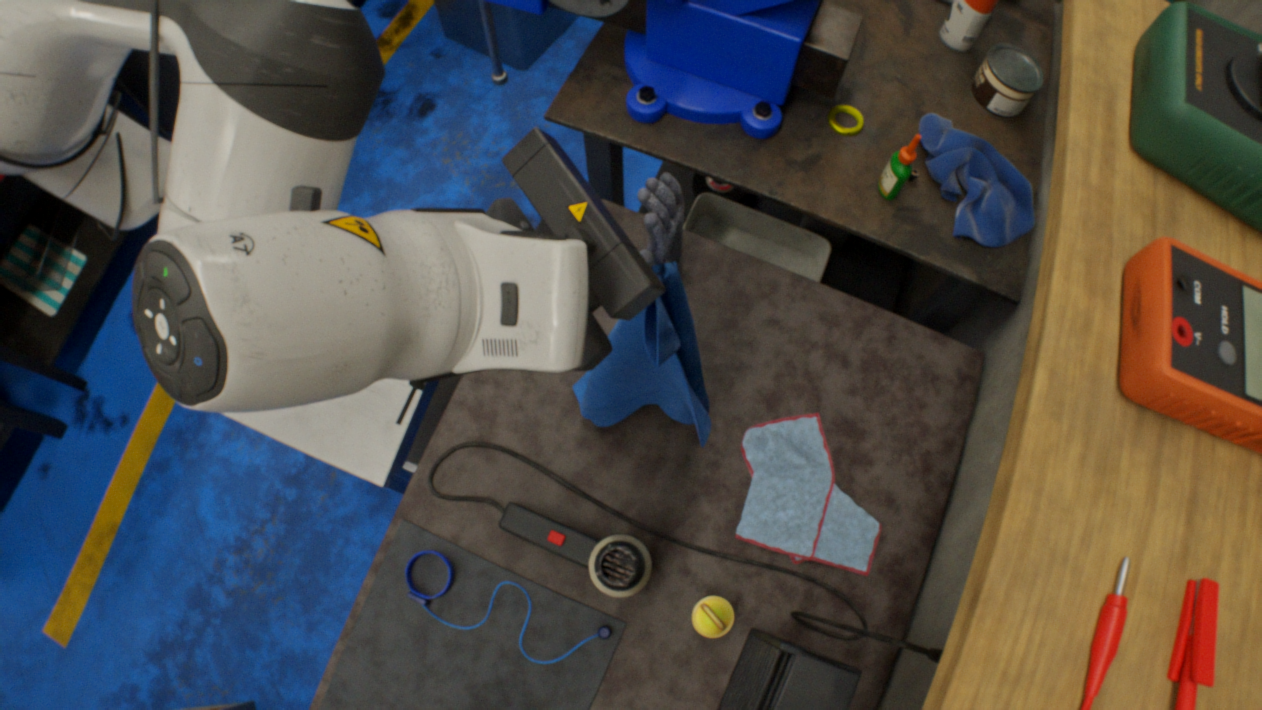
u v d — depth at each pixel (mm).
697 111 936
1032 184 945
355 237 271
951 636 229
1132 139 279
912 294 1601
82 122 333
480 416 911
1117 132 289
